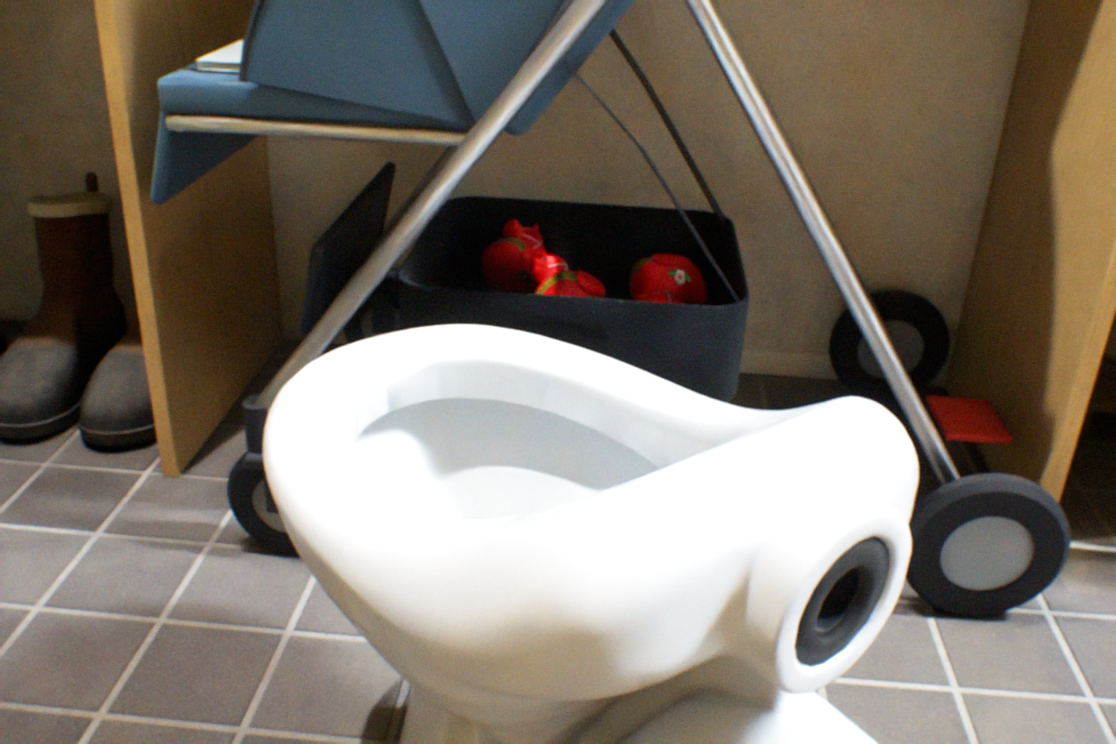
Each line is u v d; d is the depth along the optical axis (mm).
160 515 1061
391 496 573
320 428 645
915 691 877
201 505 1080
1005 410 1169
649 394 698
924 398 1368
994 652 925
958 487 910
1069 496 1165
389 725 821
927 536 926
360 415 705
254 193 1291
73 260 1243
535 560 430
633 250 1222
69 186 1372
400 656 511
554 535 433
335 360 720
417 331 769
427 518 539
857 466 476
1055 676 900
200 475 1132
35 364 1188
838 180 1288
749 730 500
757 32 1219
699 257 1218
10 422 1155
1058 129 1074
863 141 1264
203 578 973
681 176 1302
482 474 787
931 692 877
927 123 1249
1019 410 1128
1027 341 1119
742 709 512
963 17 1193
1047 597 999
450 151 1244
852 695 870
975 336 1287
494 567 447
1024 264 1143
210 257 1168
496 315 959
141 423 1164
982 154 1260
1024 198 1156
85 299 1268
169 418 1092
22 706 820
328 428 645
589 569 419
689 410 664
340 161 1328
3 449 1160
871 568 461
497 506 778
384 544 518
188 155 959
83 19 1274
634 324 952
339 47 837
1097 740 833
